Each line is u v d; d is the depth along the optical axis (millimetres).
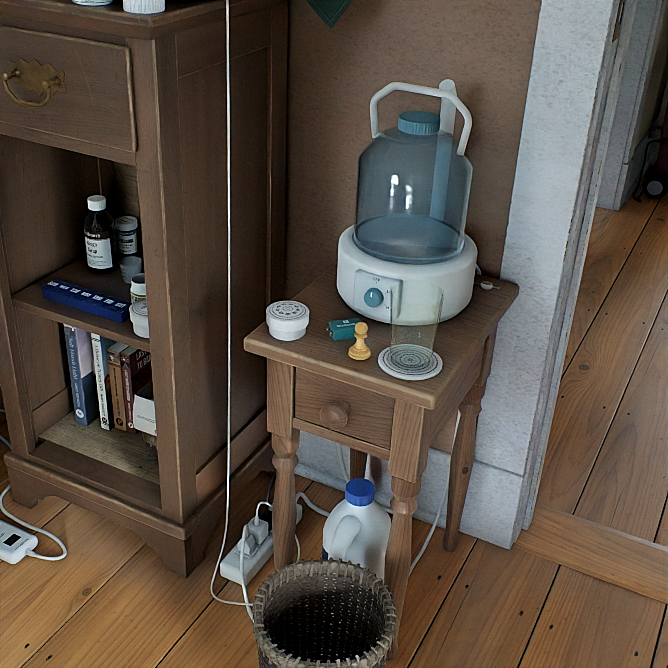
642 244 2855
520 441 1529
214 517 1582
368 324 1250
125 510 1538
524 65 1265
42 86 1204
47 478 1605
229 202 1279
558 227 1329
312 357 1169
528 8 1229
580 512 1738
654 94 3297
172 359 1337
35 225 1520
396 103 1381
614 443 1936
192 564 1556
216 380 1491
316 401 1238
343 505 1399
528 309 1411
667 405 2070
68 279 1564
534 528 1685
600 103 1241
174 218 1242
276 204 1498
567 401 2068
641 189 3283
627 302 2506
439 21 1294
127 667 1385
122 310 1477
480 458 1584
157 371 1362
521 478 1555
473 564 1605
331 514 1420
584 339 2317
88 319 1447
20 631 1436
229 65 1278
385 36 1342
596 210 3074
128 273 1593
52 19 1134
